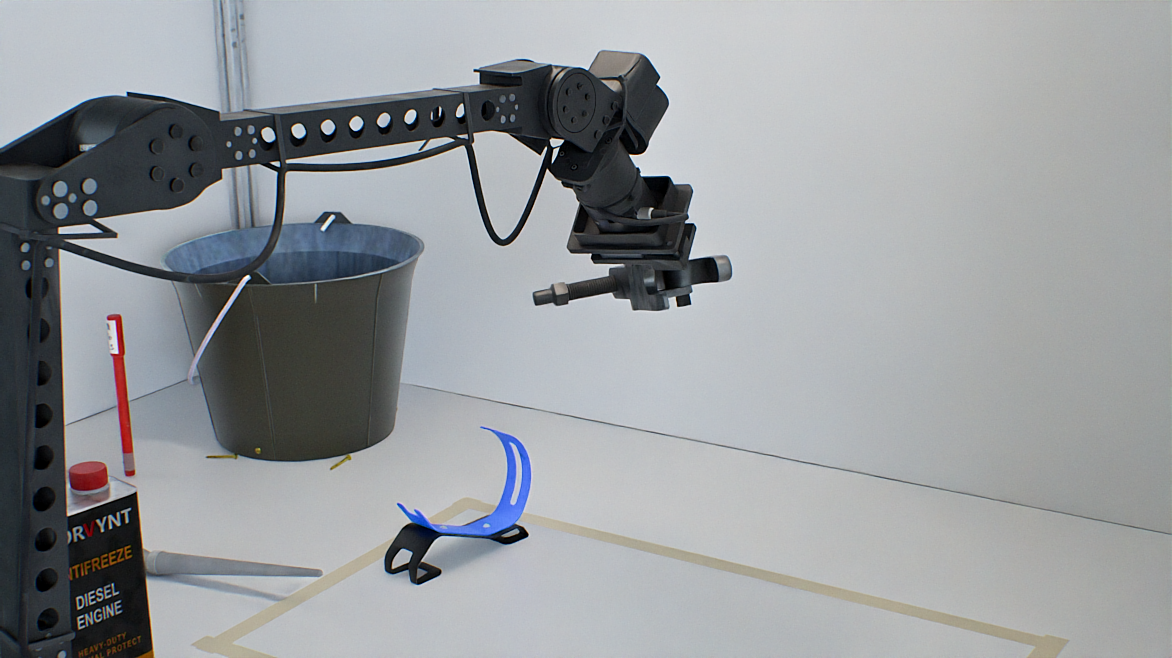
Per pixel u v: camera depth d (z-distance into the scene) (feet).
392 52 7.157
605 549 5.794
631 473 6.478
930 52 5.861
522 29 6.766
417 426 7.040
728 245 6.499
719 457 6.626
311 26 7.366
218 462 6.675
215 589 5.542
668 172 6.563
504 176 7.001
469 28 6.907
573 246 4.886
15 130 6.702
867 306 6.241
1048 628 5.161
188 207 7.567
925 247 6.056
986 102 5.797
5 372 3.345
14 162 3.417
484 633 5.200
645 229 4.795
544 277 7.020
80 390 7.177
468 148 4.173
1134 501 5.869
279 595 5.489
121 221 7.241
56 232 3.333
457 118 4.283
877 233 6.145
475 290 7.239
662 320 6.753
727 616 5.282
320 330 6.438
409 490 6.351
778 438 6.596
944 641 5.092
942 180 5.956
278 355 6.453
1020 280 5.893
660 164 6.574
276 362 6.467
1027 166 5.776
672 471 6.490
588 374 7.023
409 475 6.501
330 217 7.257
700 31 6.331
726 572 5.596
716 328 6.624
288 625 5.278
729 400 6.676
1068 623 5.191
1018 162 5.789
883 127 6.027
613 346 6.917
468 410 7.224
